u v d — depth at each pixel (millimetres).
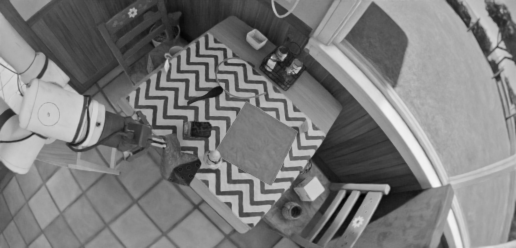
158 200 1398
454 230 460
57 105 304
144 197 1401
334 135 1150
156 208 1376
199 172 762
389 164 859
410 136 668
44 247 1150
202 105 855
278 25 950
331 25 702
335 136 1148
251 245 1303
